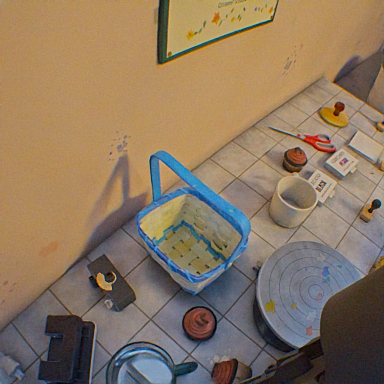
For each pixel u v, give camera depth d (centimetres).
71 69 33.3
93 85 37.8
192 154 73.7
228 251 63.8
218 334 60.2
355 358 11.6
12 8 22.2
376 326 11.3
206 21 44.2
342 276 56.1
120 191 59.8
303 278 54.8
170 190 75.0
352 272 56.9
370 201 83.6
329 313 13.8
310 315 51.6
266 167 83.4
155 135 57.0
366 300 12.3
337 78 131.7
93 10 29.6
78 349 49.2
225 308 63.0
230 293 64.7
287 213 69.3
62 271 60.2
